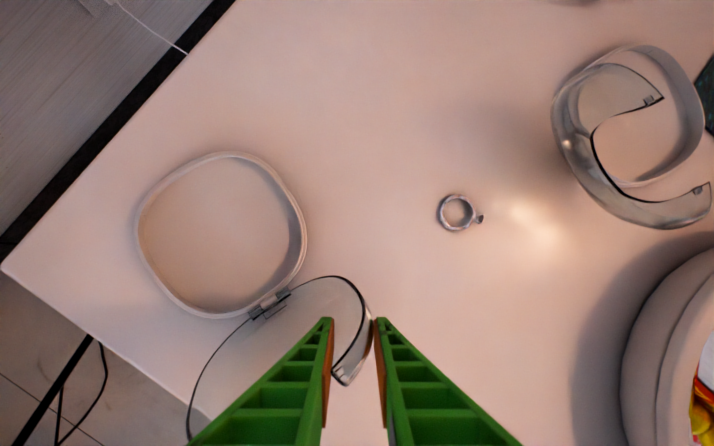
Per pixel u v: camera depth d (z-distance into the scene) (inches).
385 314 8.63
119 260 7.97
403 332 8.68
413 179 8.79
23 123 25.69
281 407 3.82
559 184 9.23
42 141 28.29
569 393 9.14
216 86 8.30
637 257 9.44
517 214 9.08
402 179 8.76
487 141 9.03
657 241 9.52
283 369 4.30
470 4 9.06
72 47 24.85
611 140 9.32
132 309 7.98
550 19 9.30
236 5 8.39
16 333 34.39
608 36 9.48
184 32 33.74
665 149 9.47
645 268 9.46
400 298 8.69
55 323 34.80
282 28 8.50
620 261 9.38
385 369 4.25
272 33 8.47
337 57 8.64
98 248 7.93
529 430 8.99
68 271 7.85
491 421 3.19
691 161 9.69
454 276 8.85
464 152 8.95
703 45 9.81
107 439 35.11
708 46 9.83
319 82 8.57
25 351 34.44
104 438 35.08
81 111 29.61
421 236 8.78
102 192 7.96
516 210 9.08
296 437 2.99
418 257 8.76
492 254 8.98
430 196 8.83
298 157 8.48
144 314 8.01
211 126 8.26
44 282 7.79
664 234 9.55
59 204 7.86
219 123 8.29
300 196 8.46
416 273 8.74
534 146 9.17
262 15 8.45
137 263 8.01
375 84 8.73
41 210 33.68
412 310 8.71
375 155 8.69
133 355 7.96
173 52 34.22
